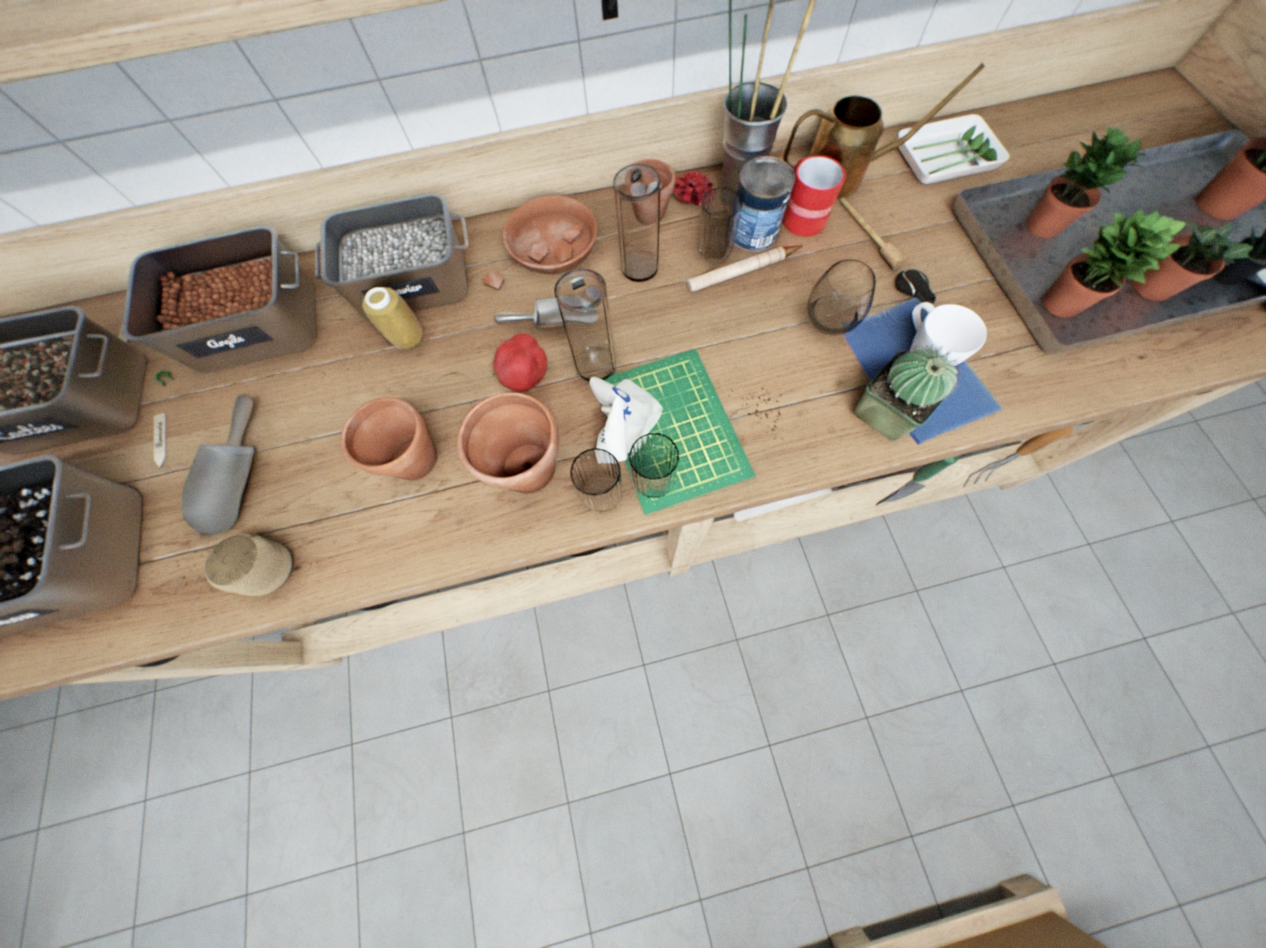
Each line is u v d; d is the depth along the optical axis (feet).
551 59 2.372
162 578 2.251
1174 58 3.178
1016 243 2.759
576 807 4.401
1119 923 3.998
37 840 4.446
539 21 2.223
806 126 2.970
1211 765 4.359
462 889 4.216
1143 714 4.515
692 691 4.704
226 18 1.462
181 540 2.312
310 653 4.373
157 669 3.065
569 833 4.334
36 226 2.473
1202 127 3.042
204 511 2.322
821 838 4.262
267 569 2.088
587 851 4.283
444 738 4.630
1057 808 4.284
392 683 4.814
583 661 4.829
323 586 2.215
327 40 2.101
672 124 2.751
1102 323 2.558
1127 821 4.235
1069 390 2.439
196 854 4.367
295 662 4.254
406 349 2.651
